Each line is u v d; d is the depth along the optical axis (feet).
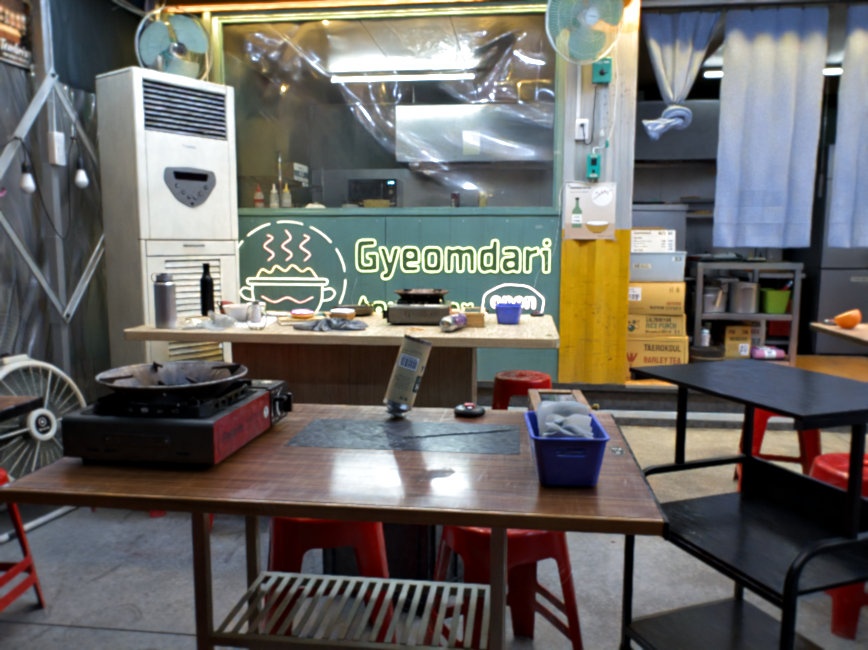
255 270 15.203
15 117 18.945
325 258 14.987
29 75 19.451
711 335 23.597
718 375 5.706
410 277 14.817
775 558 5.155
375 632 4.440
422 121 21.452
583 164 14.172
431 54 17.926
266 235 15.081
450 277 14.716
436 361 10.598
